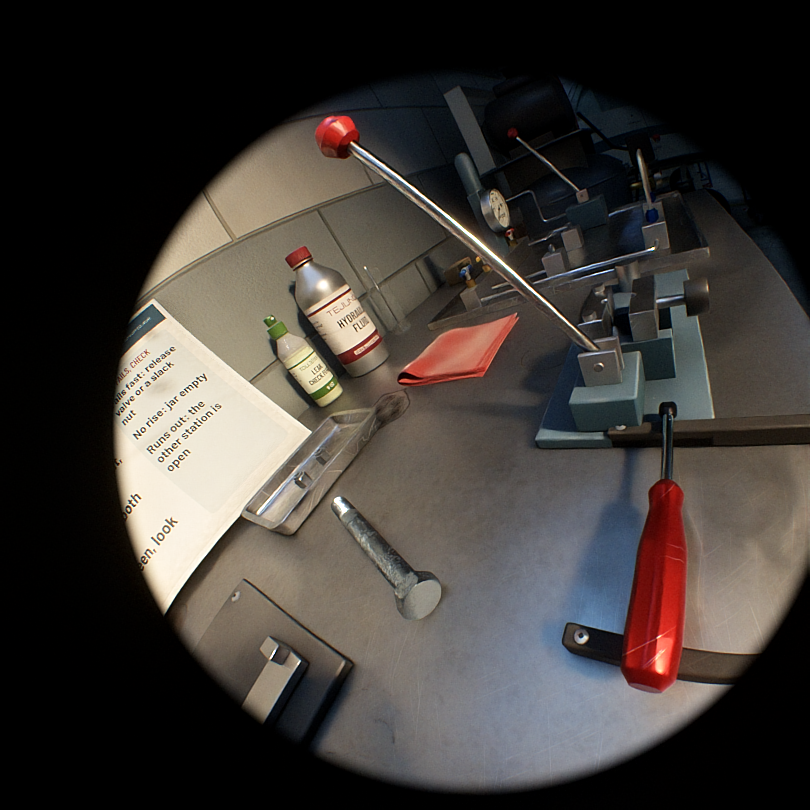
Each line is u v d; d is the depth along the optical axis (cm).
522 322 42.2
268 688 15.1
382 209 73.9
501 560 17.5
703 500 14.7
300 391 57.1
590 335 20.9
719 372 20.3
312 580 22.8
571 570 15.3
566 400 23.9
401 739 12.3
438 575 18.5
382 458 31.6
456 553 19.1
